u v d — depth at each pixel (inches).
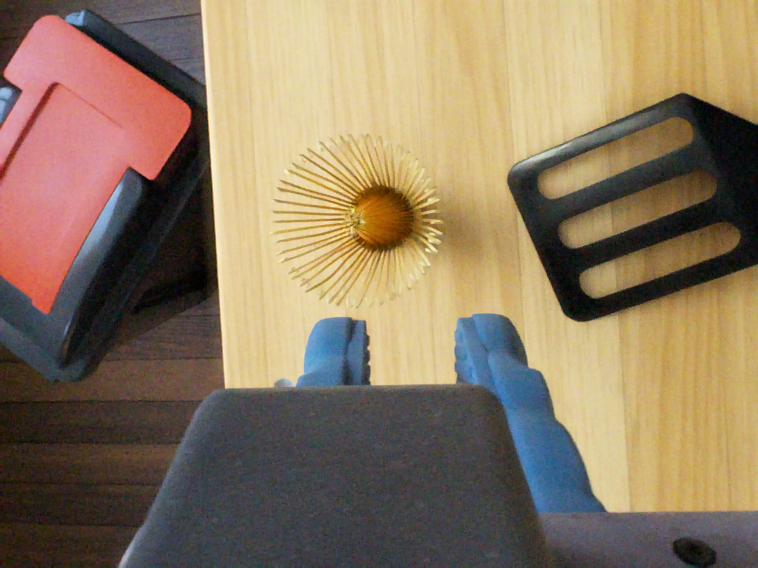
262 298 14.16
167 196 31.87
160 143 29.69
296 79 13.95
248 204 14.20
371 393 2.67
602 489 12.86
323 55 13.83
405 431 2.41
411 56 13.47
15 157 31.24
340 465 2.24
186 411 51.05
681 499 12.58
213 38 14.31
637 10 12.62
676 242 12.54
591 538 2.98
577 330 12.91
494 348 5.69
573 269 12.79
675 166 12.07
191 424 2.58
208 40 14.34
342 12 13.74
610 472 12.82
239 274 14.26
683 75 12.48
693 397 12.51
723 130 11.86
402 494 2.09
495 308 13.21
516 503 2.04
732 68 12.31
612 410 12.80
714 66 12.37
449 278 13.38
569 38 12.87
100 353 33.82
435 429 2.42
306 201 13.95
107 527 52.50
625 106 12.68
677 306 12.55
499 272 13.19
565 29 12.88
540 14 12.97
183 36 50.70
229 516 2.03
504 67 13.12
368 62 13.65
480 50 13.20
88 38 30.58
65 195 30.75
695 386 12.51
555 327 12.99
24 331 33.44
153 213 31.65
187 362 50.98
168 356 51.28
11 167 31.30
